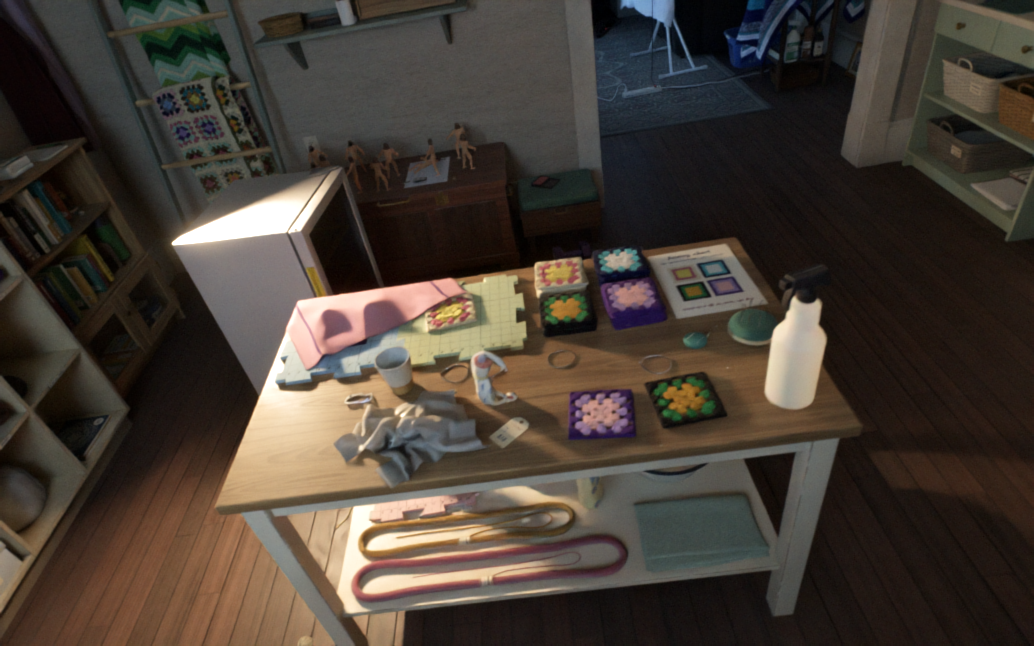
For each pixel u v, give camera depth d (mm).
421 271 3100
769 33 4131
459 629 1690
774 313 1394
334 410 1365
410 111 3131
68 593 1980
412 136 3212
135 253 2972
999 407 1994
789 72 4587
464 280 1706
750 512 1578
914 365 2192
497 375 1373
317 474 1223
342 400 1387
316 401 1398
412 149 3255
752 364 1278
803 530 1348
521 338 1448
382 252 3032
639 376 1301
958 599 1555
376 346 1512
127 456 2452
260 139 3086
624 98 4821
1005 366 2124
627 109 4621
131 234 2908
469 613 1722
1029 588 1549
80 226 2604
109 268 2881
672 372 1295
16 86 2571
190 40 2809
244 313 2139
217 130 2941
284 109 3102
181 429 2530
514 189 3396
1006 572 1588
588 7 2845
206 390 2711
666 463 1215
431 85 3055
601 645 1599
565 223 3086
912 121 3244
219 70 2890
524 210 3044
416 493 1246
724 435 1143
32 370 2259
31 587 2017
